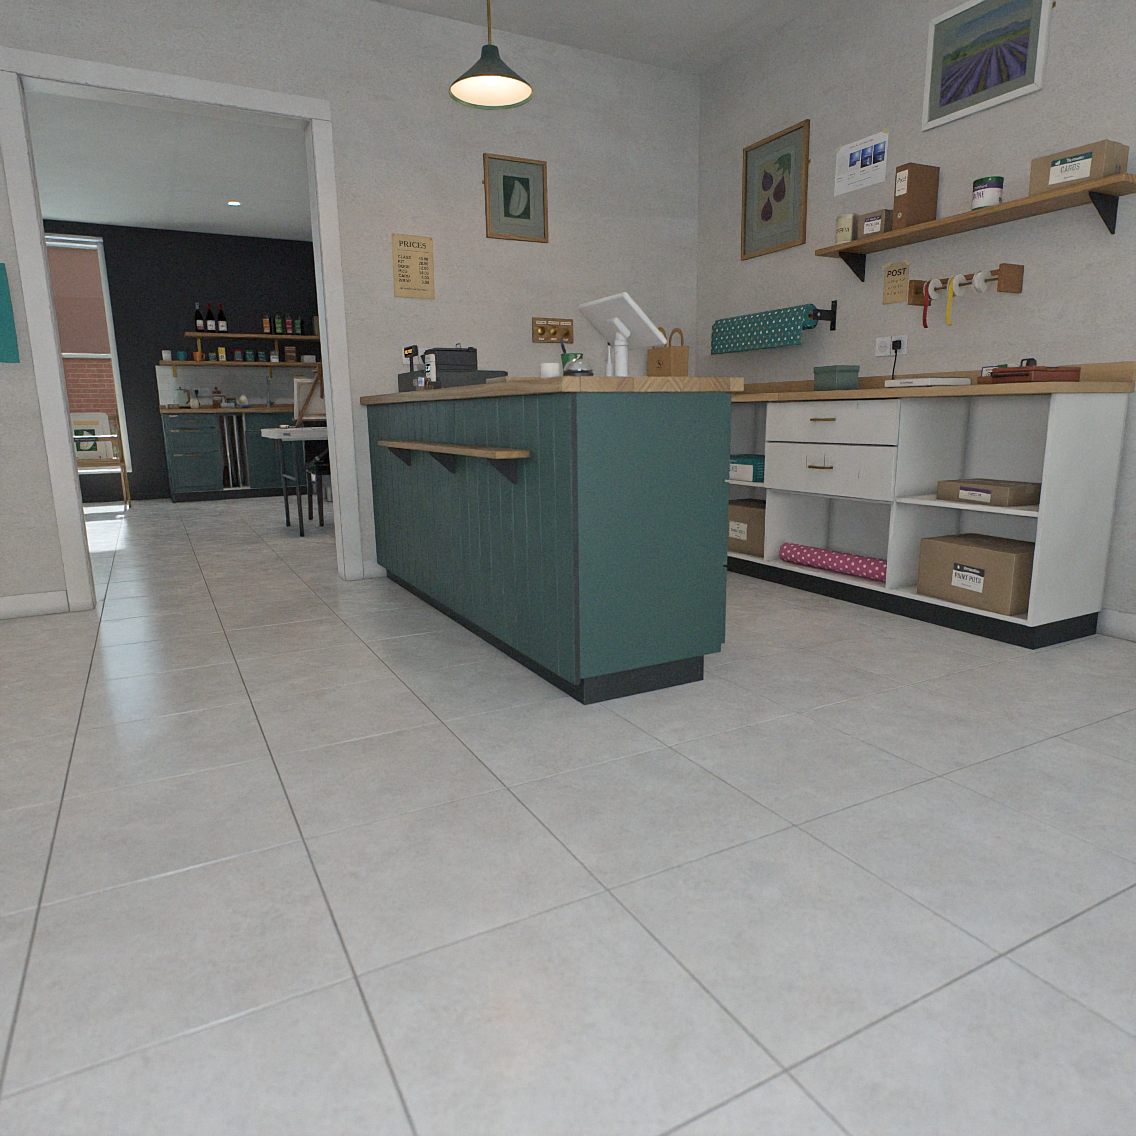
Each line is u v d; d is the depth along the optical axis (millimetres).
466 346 4092
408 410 3290
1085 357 2818
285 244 8426
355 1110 951
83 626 3200
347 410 3845
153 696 2379
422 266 3913
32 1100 972
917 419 3071
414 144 3798
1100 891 1355
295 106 3513
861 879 1400
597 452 2106
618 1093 969
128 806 1706
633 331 2308
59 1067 1021
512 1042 1050
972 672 2480
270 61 3453
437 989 1149
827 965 1186
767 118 4049
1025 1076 984
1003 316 3066
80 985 1168
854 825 1582
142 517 6714
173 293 8014
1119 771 1797
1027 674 2453
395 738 2042
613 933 1266
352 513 3941
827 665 2570
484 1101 960
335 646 2870
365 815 1652
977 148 3085
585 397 2061
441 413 2931
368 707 2263
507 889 1387
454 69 3827
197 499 7960
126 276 7799
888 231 3315
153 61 3254
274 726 2134
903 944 1229
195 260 8056
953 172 3184
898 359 3510
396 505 3612
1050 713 2141
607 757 1911
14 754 1981
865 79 3504
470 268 4031
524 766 1869
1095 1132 907
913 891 1363
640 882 1402
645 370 4629
